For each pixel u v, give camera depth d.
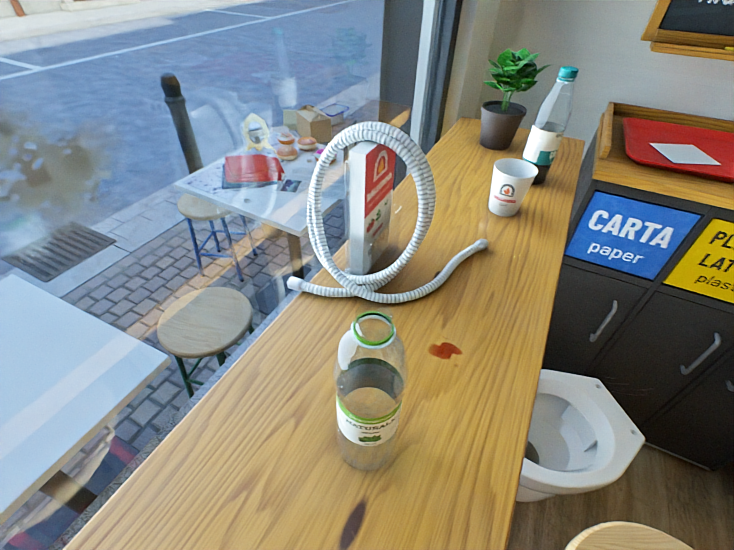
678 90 1.134
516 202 0.726
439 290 0.591
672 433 1.342
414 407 0.444
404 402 0.449
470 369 0.485
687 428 1.298
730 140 1.063
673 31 1.052
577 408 1.204
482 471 0.393
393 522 0.357
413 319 0.545
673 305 1.063
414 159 0.476
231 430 0.419
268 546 0.341
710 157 0.980
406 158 0.475
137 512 0.358
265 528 0.351
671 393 1.243
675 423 1.309
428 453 0.405
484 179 0.864
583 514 1.291
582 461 1.168
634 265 1.048
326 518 0.358
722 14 0.997
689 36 1.043
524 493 1.270
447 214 0.752
